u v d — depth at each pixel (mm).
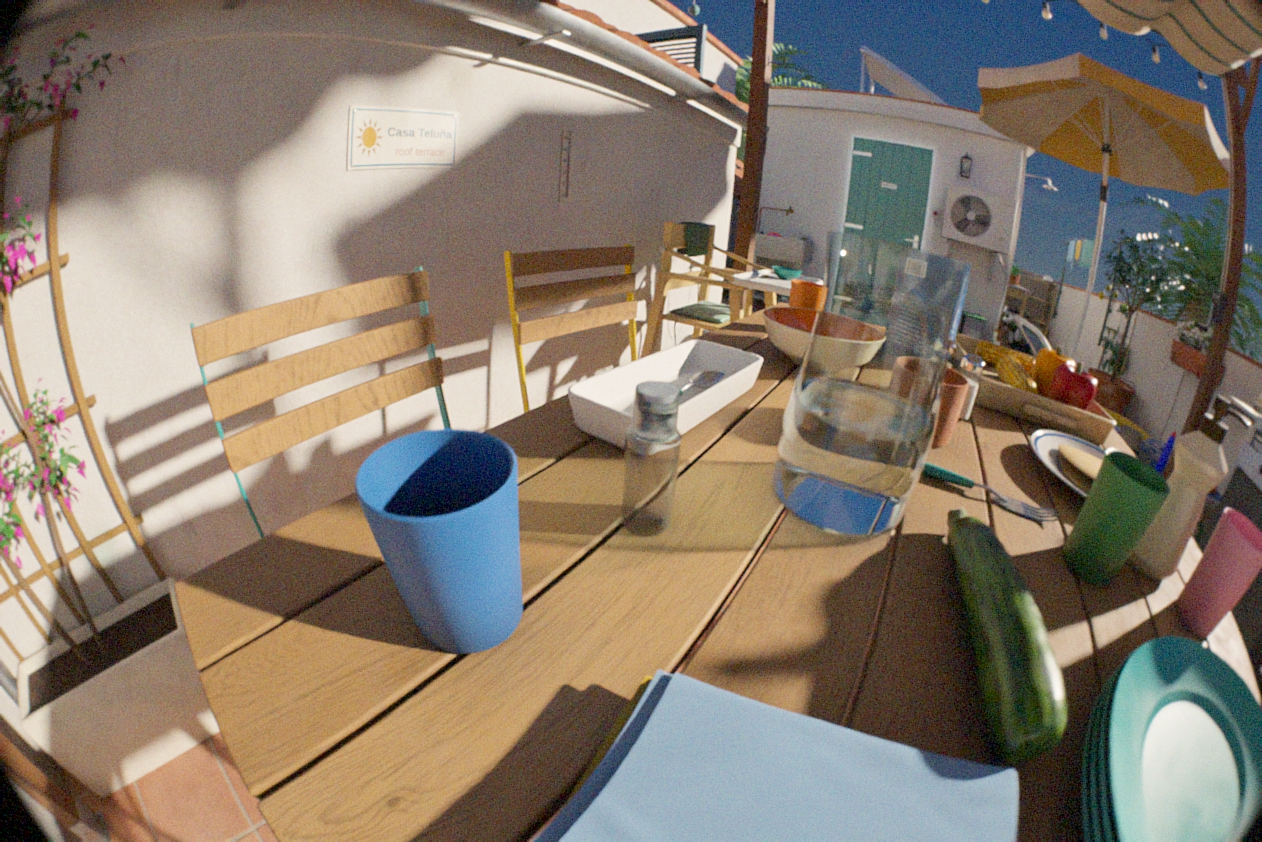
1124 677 111
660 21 2962
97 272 343
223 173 518
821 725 147
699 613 231
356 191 788
